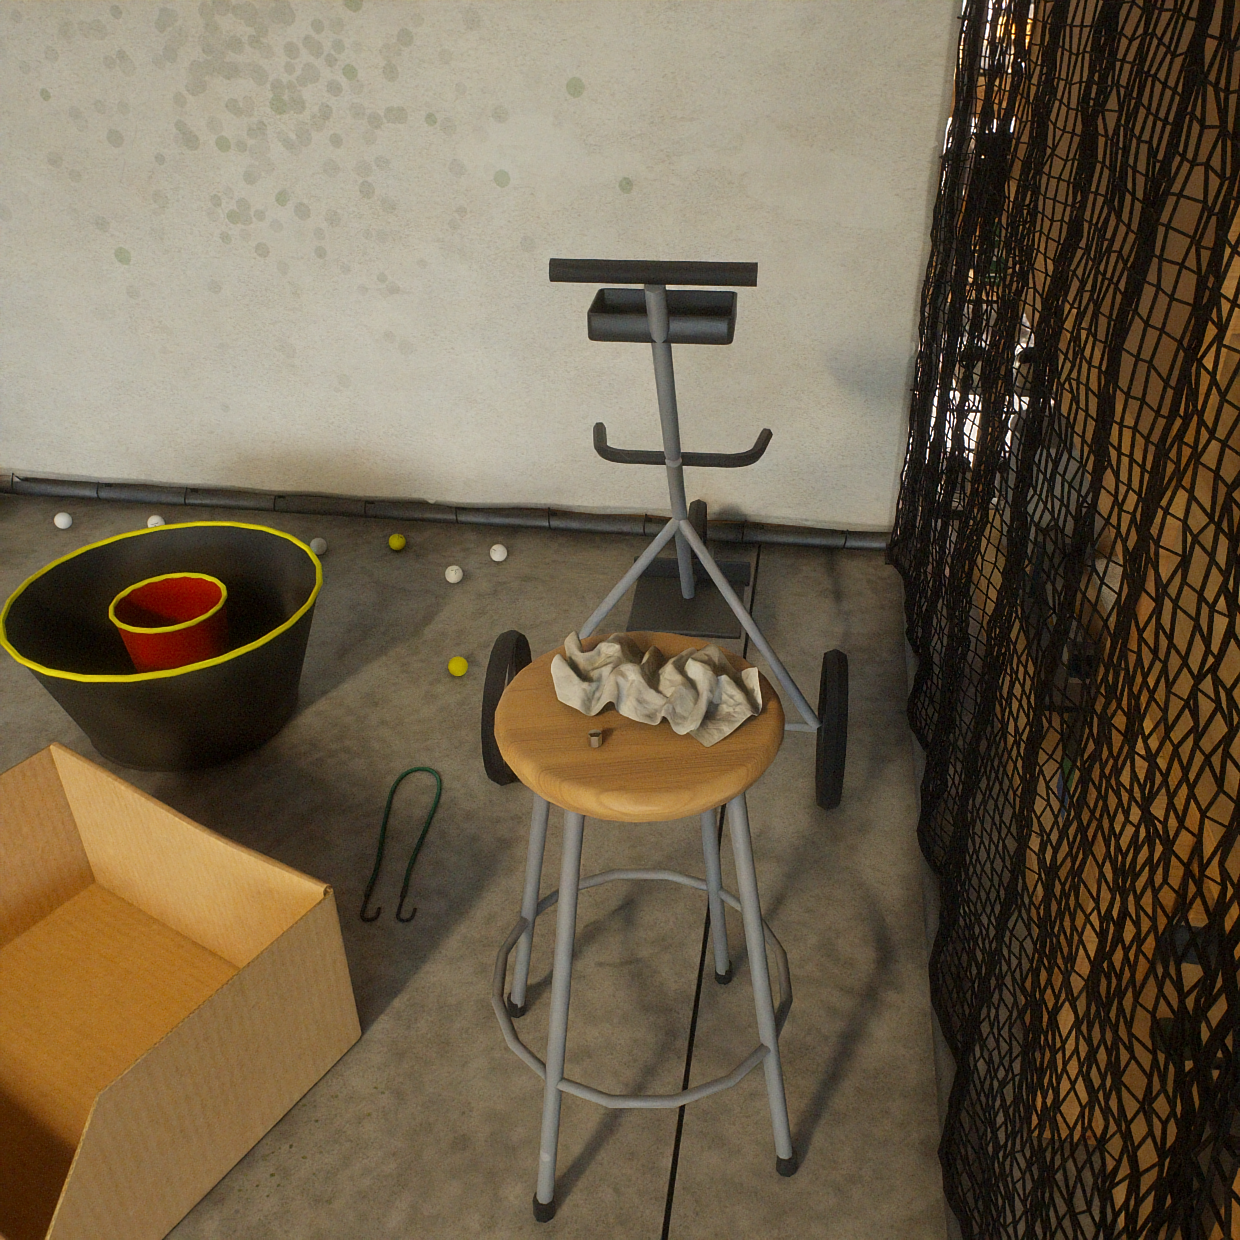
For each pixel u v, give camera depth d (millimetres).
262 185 2696
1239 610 681
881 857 2040
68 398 3063
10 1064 1709
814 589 2807
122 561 2488
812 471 2869
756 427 2839
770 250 2606
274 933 1714
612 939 1892
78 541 3066
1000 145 1768
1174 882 1325
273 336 2889
